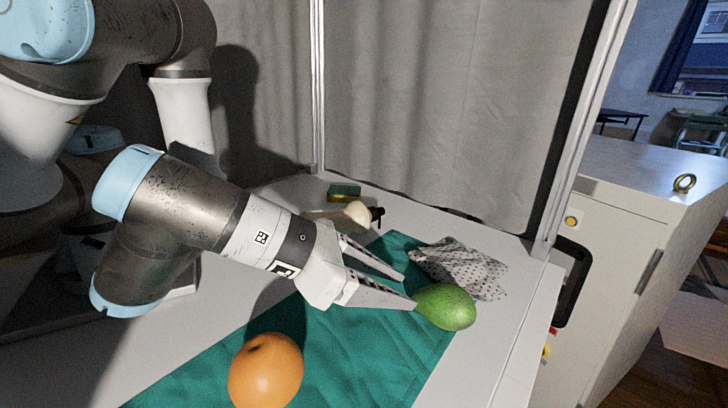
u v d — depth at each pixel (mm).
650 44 4352
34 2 169
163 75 288
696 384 1278
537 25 511
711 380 1281
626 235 692
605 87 443
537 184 576
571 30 480
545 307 440
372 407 298
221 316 394
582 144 479
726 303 1373
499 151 613
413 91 699
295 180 845
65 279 393
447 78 624
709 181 736
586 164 827
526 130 561
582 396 868
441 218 676
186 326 377
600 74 447
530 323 411
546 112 531
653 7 4238
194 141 325
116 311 271
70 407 289
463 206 706
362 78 762
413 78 690
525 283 483
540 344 380
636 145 1079
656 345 1447
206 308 405
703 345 1157
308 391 309
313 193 770
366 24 713
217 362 334
